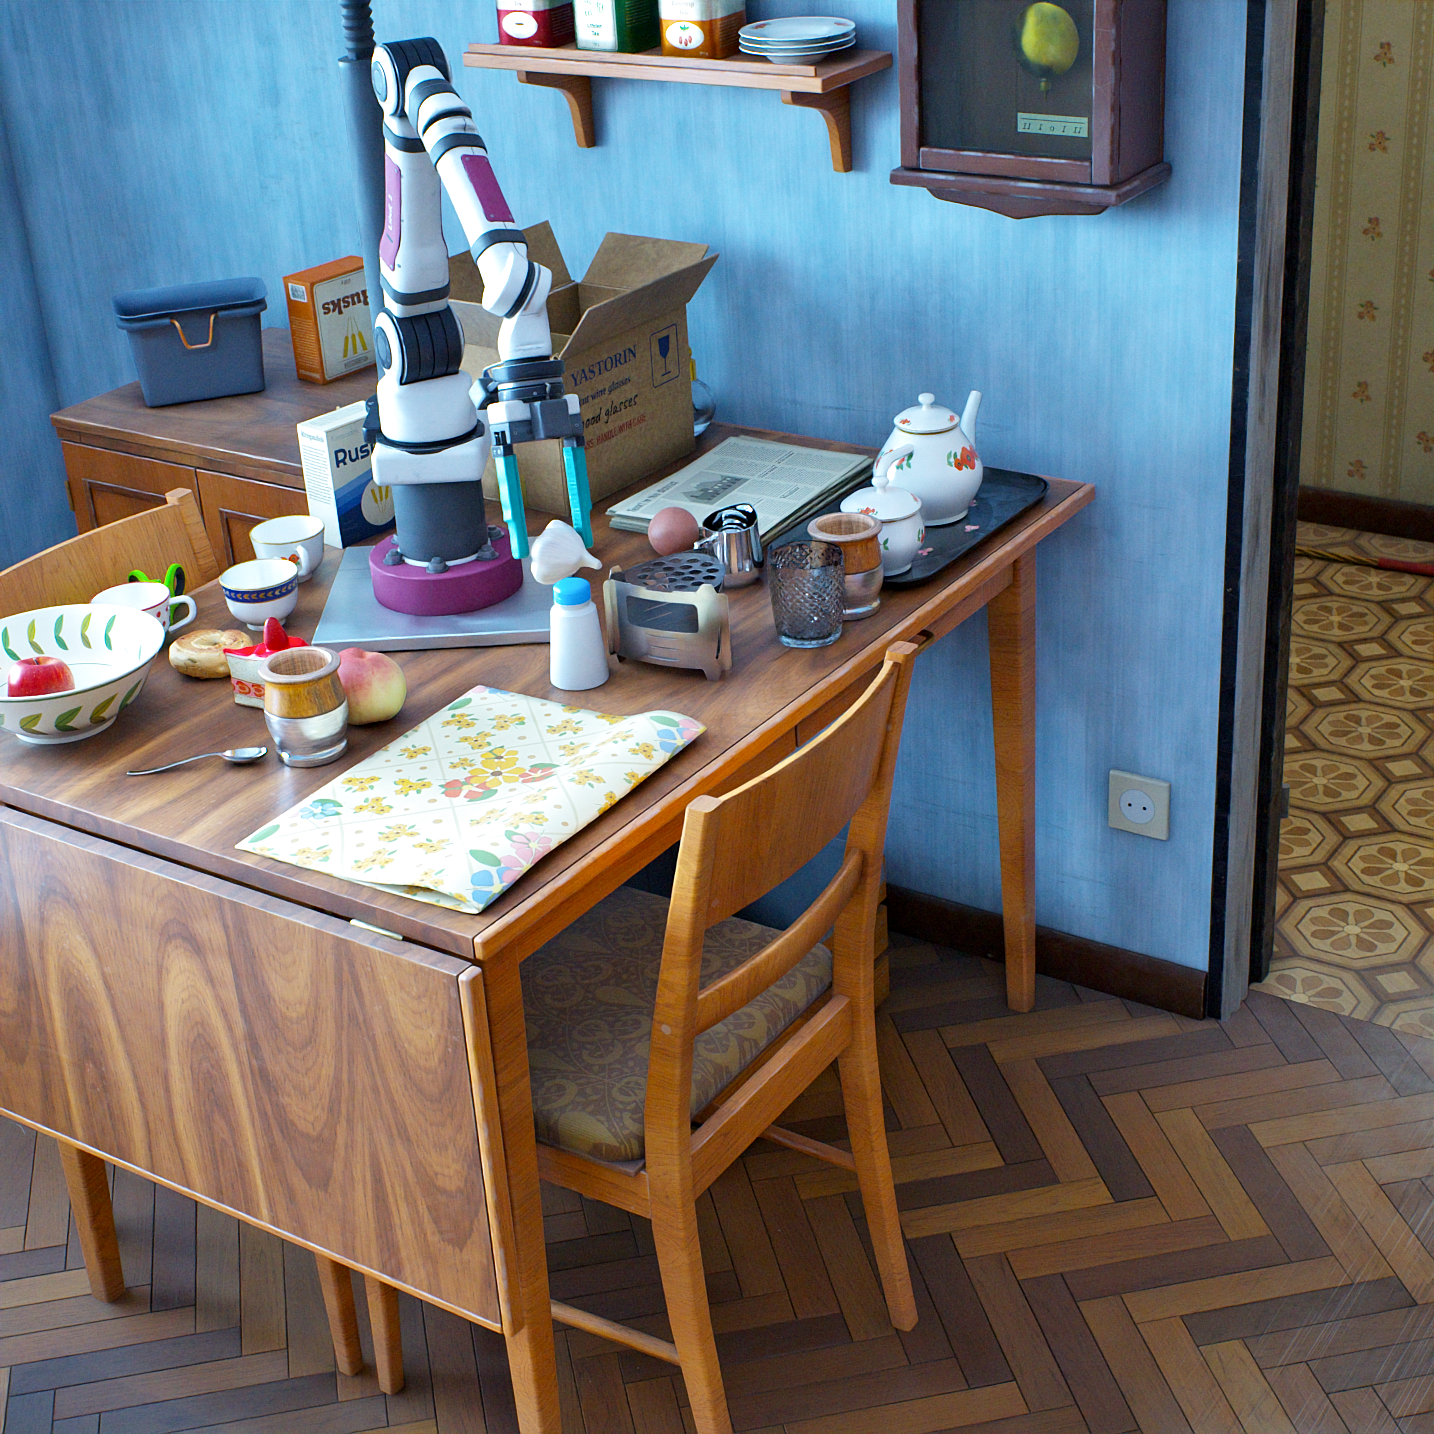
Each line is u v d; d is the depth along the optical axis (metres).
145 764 2.337
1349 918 3.337
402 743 2.337
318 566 2.780
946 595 2.595
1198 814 3.017
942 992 3.231
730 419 3.188
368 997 2.078
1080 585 2.978
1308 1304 2.623
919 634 2.673
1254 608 2.882
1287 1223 2.750
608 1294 2.710
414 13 3.213
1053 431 2.909
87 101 3.652
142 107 3.588
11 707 2.315
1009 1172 2.867
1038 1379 2.542
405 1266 2.215
